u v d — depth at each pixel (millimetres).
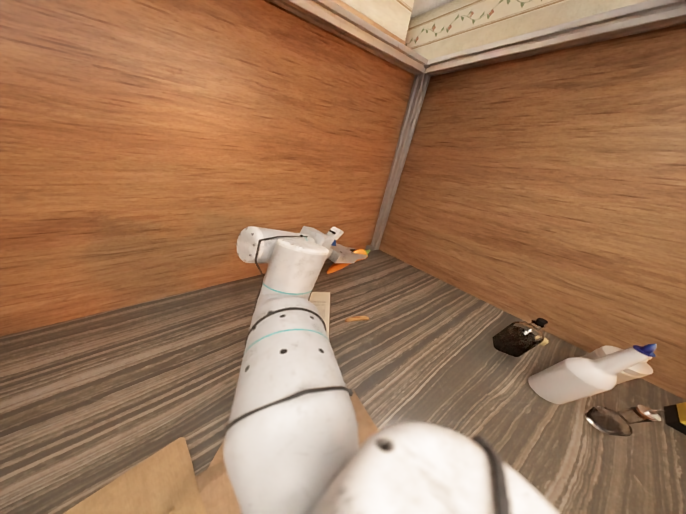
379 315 714
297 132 612
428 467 80
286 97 543
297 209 778
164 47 388
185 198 556
